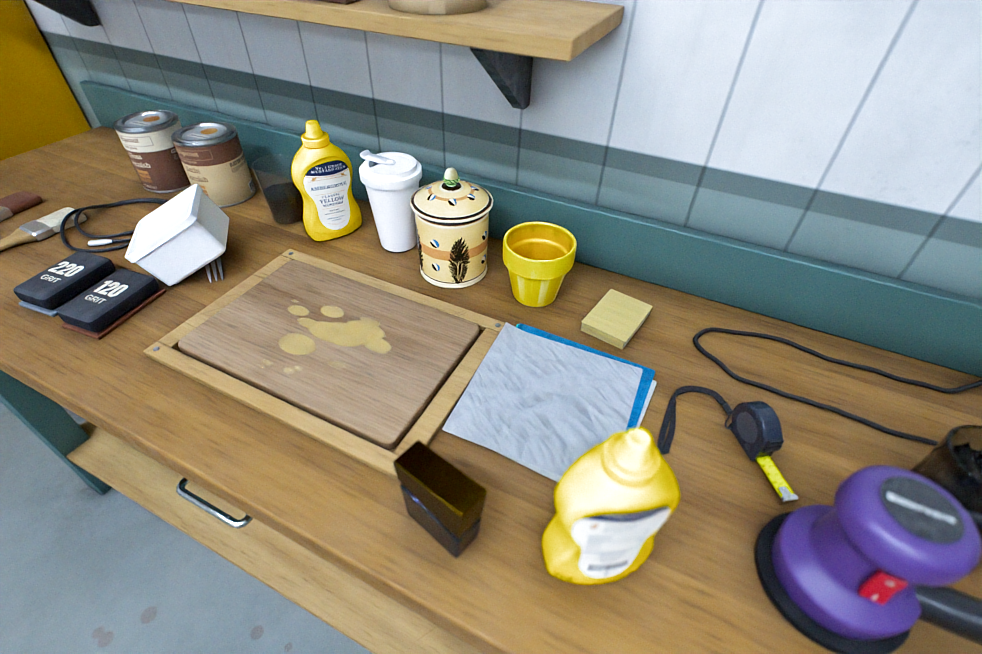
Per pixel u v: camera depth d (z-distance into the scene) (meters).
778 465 0.541
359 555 0.462
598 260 0.794
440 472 0.421
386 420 0.556
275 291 0.721
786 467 0.539
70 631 1.159
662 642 0.414
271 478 0.518
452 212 0.674
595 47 0.629
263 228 0.874
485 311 0.721
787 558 0.426
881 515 0.355
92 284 0.735
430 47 0.728
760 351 0.670
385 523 0.485
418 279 0.774
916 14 0.484
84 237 0.843
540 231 0.730
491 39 0.491
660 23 0.583
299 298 0.710
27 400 1.152
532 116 0.723
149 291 0.715
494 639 0.413
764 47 0.553
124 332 0.675
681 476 0.529
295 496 0.504
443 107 0.779
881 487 0.368
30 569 1.259
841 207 0.615
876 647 0.404
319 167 0.763
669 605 0.435
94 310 0.659
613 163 0.711
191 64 0.970
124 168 1.036
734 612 0.432
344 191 0.815
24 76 1.115
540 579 0.449
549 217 0.786
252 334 0.654
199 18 0.890
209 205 0.761
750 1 0.534
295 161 0.761
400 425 0.551
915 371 0.648
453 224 0.680
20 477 1.446
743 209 0.669
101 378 0.614
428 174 0.842
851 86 0.539
